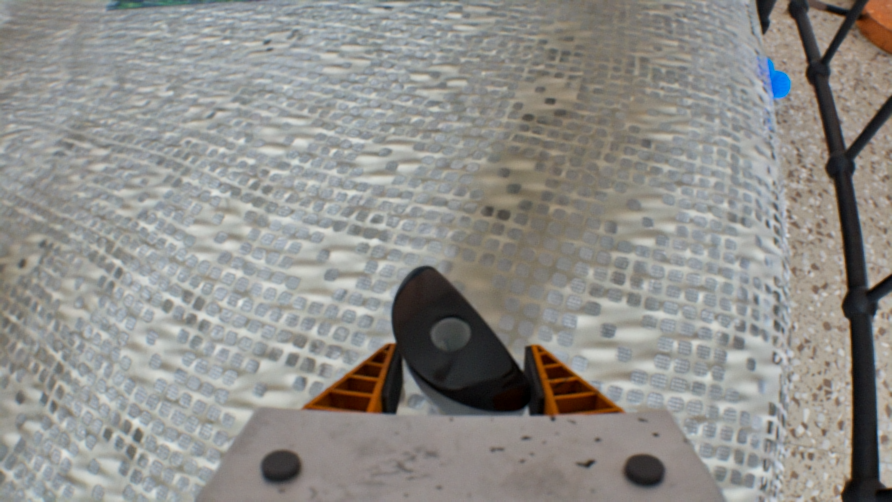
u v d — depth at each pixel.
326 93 0.269
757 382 0.185
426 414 0.169
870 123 0.313
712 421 0.164
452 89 0.255
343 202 0.218
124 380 0.176
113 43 0.320
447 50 0.285
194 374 0.178
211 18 0.311
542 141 0.232
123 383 0.175
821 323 0.738
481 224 0.219
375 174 0.225
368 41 0.293
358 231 0.219
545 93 0.251
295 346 0.192
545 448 0.072
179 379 0.184
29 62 0.322
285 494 0.060
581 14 0.293
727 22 0.292
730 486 0.153
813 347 0.717
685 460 0.067
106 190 0.226
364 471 0.066
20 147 0.253
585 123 0.237
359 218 0.223
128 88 0.286
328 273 0.209
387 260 0.201
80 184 0.230
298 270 0.201
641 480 0.062
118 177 0.243
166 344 0.184
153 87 0.273
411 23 0.288
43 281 0.198
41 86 0.288
